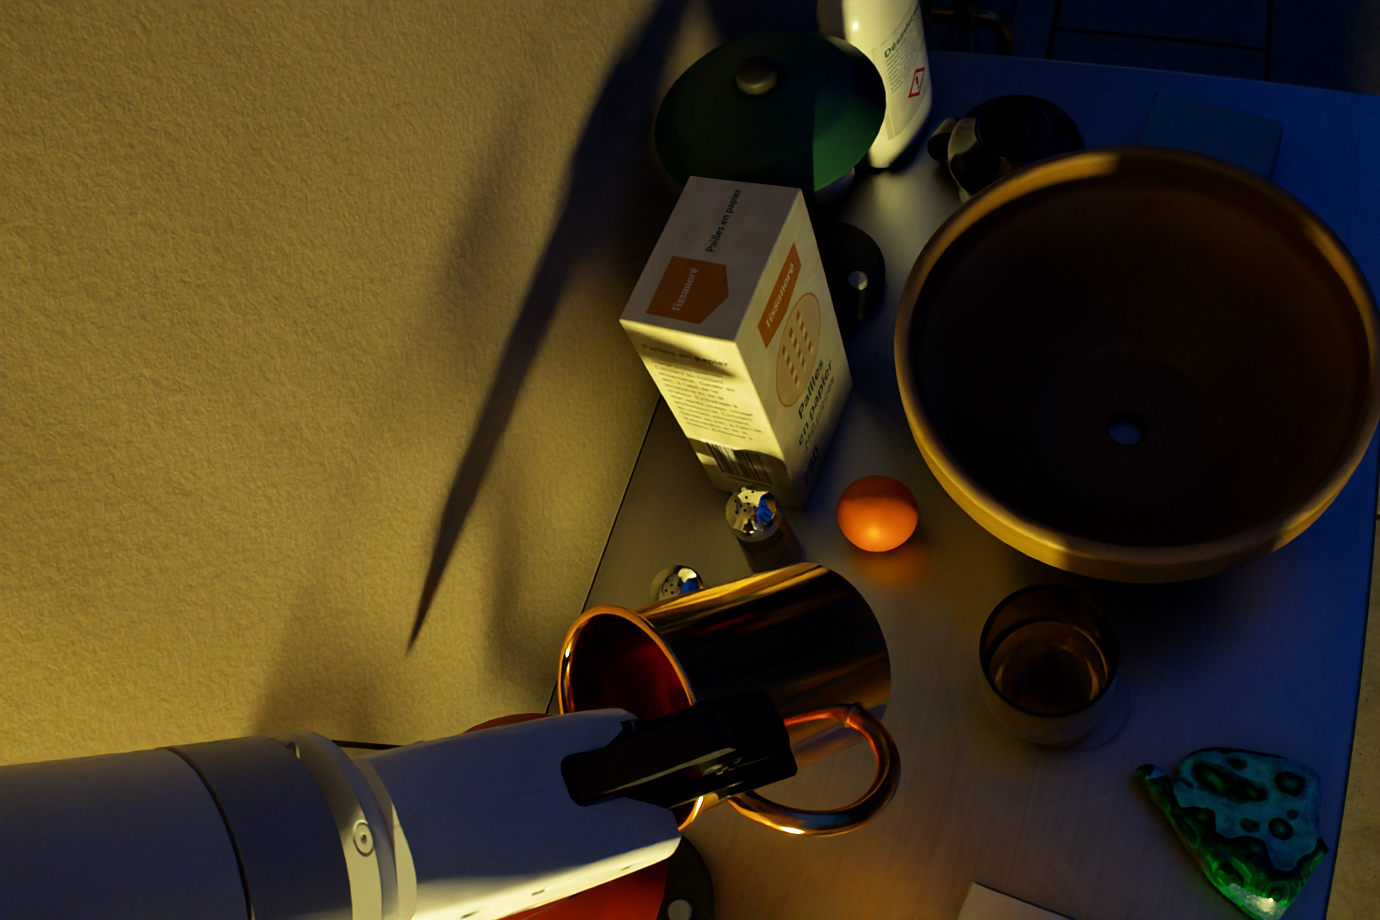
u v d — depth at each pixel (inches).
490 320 24.65
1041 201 28.52
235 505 18.33
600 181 28.17
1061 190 28.35
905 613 28.77
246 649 19.07
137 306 15.75
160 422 16.54
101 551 15.82
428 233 22.04
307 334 19.31
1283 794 23.26
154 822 9.47
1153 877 24.29
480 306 24.19
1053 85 35.21
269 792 10.47
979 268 28.72
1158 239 28.53
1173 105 31.96
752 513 27.34
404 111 20.65
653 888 19.91
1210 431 28.30
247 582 18.87
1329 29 76.17
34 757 15.05
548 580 29.12
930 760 26.93
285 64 17.60
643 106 29.62
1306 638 25.69
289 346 18.94
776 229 24.61
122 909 8.80
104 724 16.25
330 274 19.60
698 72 27.98
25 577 14.59
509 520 26.81
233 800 10.15
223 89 16.49
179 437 16.95
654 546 31.50
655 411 33.64
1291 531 22.38
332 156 19.08
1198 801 23.95
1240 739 25.11
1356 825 53.31
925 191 34.57
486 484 25.61
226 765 10.54
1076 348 30.15
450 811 11.28
